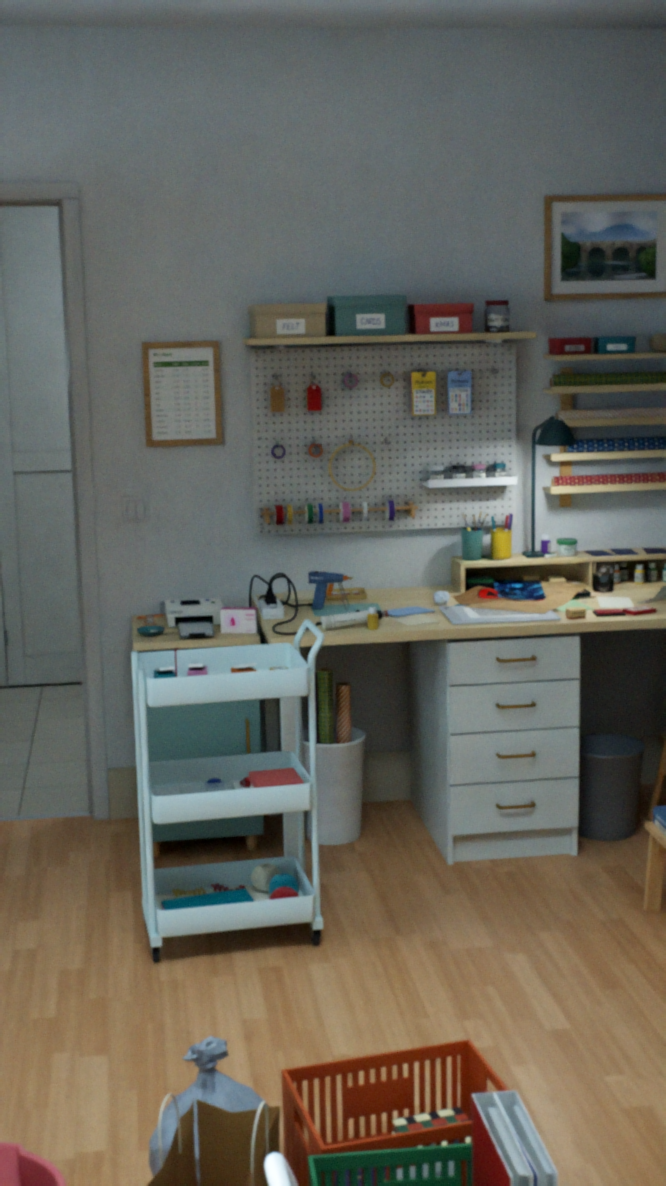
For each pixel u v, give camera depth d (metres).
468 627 4.483
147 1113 3.269
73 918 4.304
